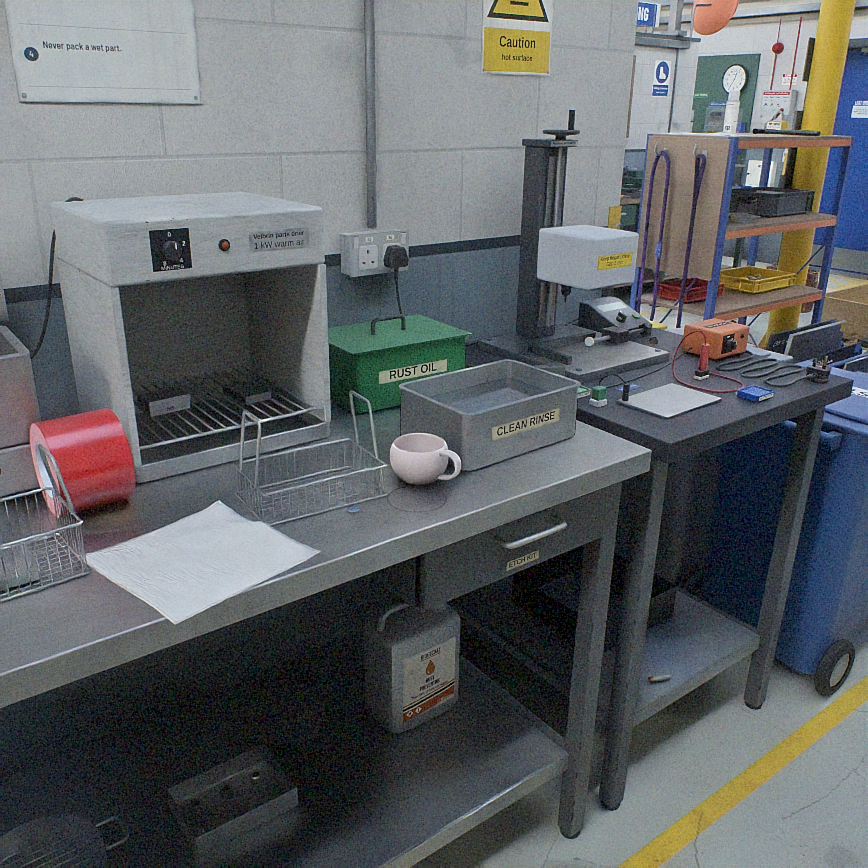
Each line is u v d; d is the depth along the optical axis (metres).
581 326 2.111
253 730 1.680
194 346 1.515
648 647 1.973
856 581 2.087
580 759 1.626
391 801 1.524
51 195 1.340
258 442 1.088
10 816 1.478
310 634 1.973
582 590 1.505
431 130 1.742
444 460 1.220
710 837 1.718
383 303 1.805
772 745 1.972
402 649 1.607
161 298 1.450
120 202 1.296
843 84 7.549
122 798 1.522
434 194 1.798
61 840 1.419
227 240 1.187
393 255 1.693
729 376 1.764
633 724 1.768
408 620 1.666
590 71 1.960
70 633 0.878
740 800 1.812
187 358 1.514
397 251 1.696
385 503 1.177
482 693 1.811
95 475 1.086
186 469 1.263
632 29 2.000
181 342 1.497
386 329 1.619
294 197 1.601
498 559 1.267
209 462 1.283
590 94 1.983
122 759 1.613
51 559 1.015
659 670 1.892
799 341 3.858
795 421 2.005
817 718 2.061
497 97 1.819
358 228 1.709
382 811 1.502
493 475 1.272
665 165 3.874
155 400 1.320
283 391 1.504
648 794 1.827
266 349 1.525
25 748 1.614
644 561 1.543
